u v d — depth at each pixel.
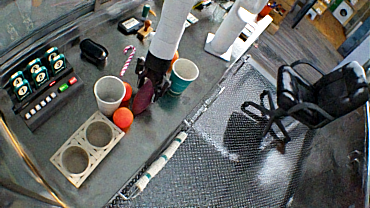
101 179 0.544
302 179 1.918
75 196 0.488
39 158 0.493
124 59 0.784
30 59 0.562
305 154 2.172
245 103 2.140
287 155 2.063
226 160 1.784
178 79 0.705
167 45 0.559
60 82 0.603
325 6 4.581
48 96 0.560
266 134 2.099
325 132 2.061
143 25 0.915
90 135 0.593
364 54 2.003
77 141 0.530
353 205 1.004
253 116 2.156
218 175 1.685
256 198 1.687
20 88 0.465
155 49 0.569
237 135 1.960
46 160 0.501
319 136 2.129
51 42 0.608
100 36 0.798
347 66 1.609
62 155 0.495
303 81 1.908
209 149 1.781
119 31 0.847
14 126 0.498
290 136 2.219
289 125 2.301
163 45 0.558
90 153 0.528
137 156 0.622
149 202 1.382
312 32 4.204
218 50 0.973
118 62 0.767
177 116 0.745
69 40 0.683
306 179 1.788
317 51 3.746
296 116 1.680
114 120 0.611
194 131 1.818
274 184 1.824
